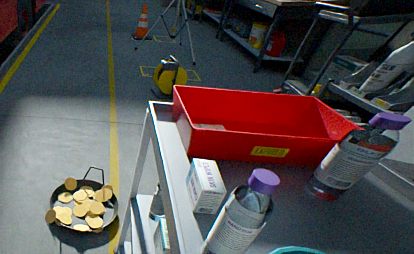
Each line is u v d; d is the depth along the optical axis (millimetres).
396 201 532
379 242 461
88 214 1635
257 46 3348
